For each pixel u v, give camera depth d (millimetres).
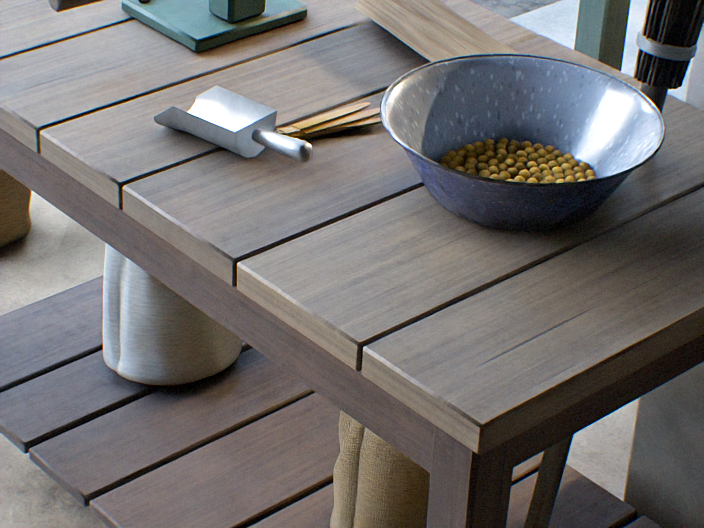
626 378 1857
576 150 2008
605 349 1703
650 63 1982
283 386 2590
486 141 2017
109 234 2096
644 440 2483
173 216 1878
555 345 1705
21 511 2635
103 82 2135
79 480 2391
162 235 1898
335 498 2252
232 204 1904
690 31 1948
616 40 2819
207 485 2392
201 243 1845
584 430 2859
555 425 1802
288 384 2595
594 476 2761
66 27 2261
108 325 2542
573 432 1831
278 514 2349
